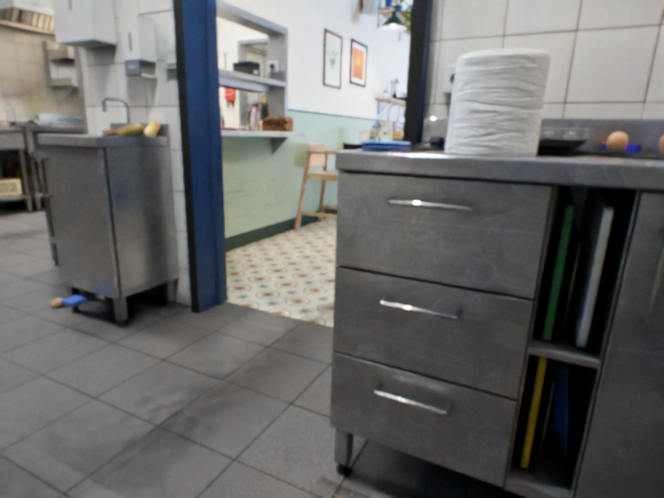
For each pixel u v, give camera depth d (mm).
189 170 1989
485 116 862
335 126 4674
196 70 1932
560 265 831
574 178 738
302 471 1178
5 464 1175
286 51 3642
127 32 1908
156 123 2026
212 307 2263
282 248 3464
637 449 799
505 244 824
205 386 1560
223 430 1332
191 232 2071
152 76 1985
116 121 2214
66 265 2046
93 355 1753
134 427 1335
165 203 2102
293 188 4083
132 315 2140
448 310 905
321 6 4062
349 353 1043
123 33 1920
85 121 2317
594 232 862
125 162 1871
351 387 1063
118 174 1849
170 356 1761
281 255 3265
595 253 801
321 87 4282
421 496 1107
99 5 1975
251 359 1754
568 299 894
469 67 867
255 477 1154
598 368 802
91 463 1187
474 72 860
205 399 1484
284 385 1579
